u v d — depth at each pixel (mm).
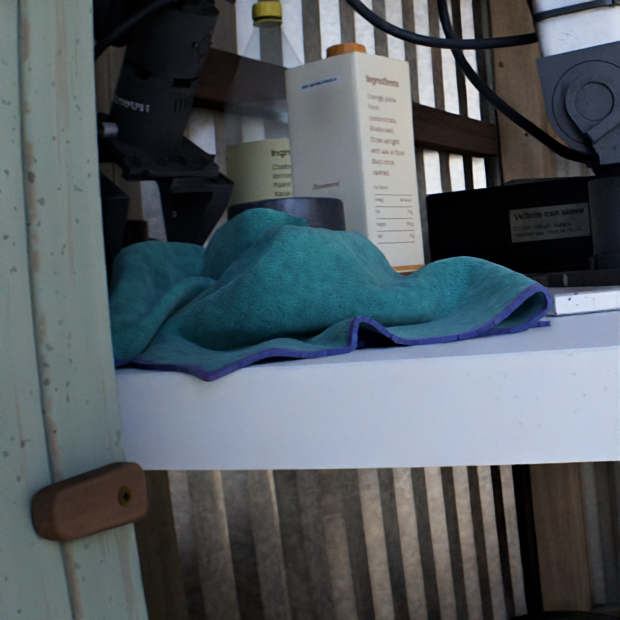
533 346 396
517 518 2342
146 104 729
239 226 515
